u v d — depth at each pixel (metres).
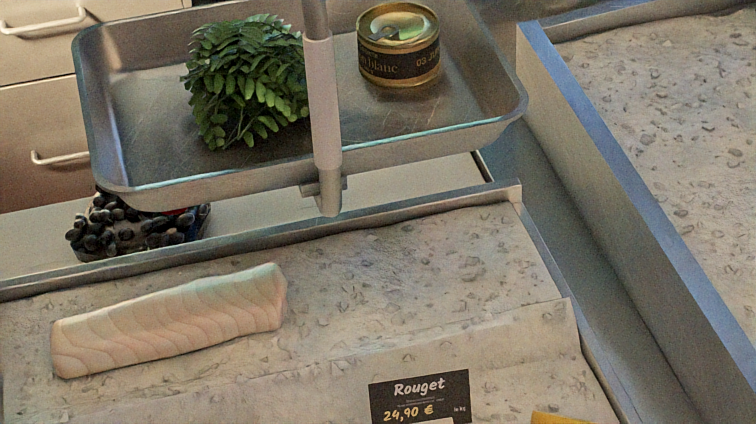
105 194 1.535
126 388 1.261
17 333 1.322
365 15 1.363
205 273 1.375
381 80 1.344
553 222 1.496
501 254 1.373
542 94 1.553
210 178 1.179
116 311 1.297
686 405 1.289
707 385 1.247
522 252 1.374
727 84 1.518
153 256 1.377
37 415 1.225
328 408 1.249
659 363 1.331
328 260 1.381
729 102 1.495
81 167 2.793
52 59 2.638
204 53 1.282
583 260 1.447
